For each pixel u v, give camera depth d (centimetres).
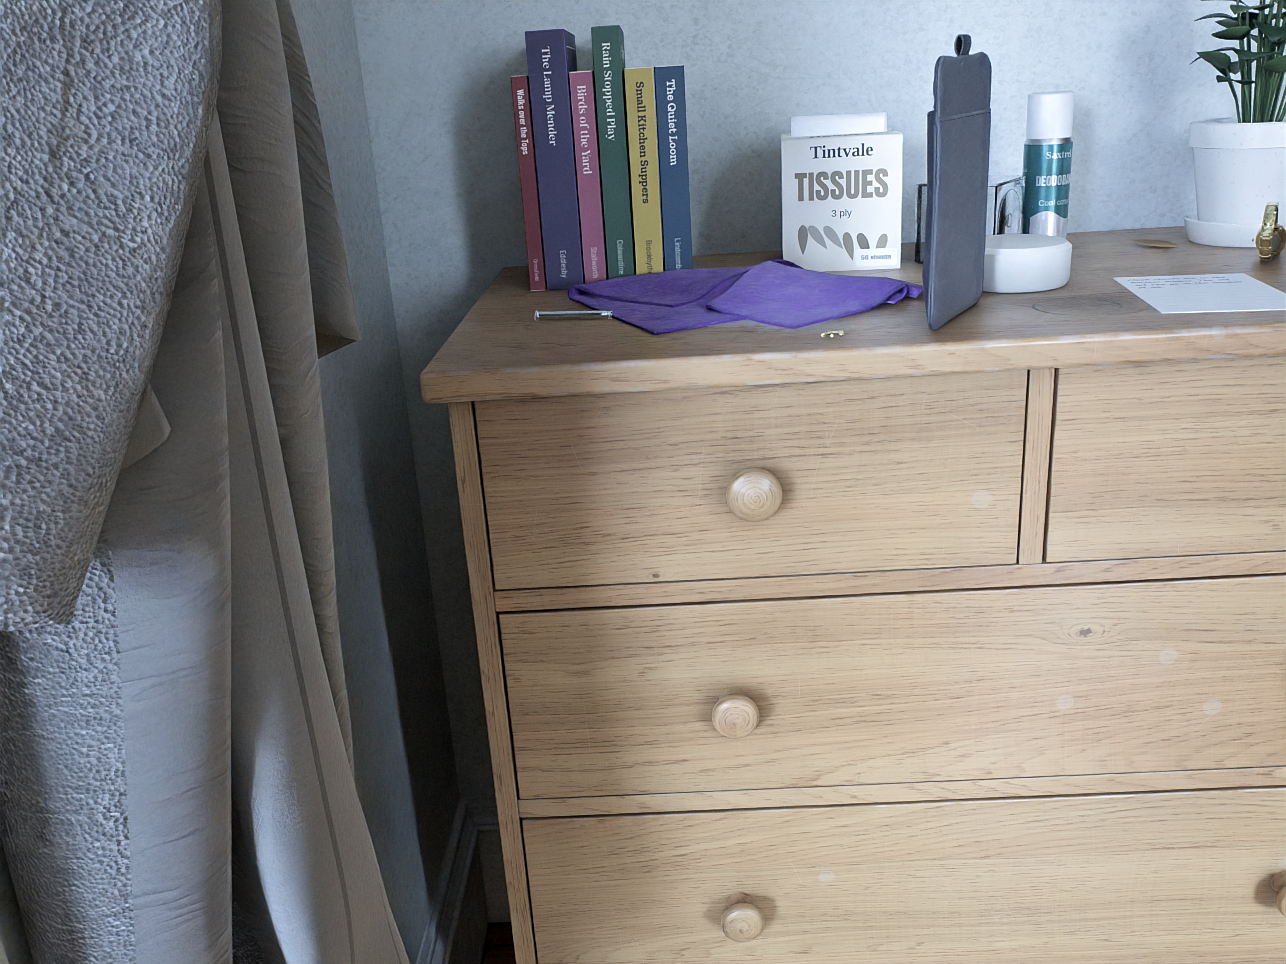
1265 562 85.3
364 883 61.8
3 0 35.9
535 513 84.7
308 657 55.4
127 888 48.1
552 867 95.7
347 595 105.3
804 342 81.0
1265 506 83.6
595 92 102.0
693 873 95.7
